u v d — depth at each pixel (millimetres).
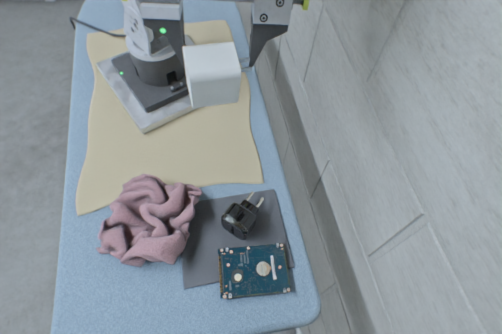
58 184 1526
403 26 393
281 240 517
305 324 471
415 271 443
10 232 1413
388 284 519
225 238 516
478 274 339
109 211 536
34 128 1670
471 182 328
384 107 455
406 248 455
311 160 790
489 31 289
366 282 597
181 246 475
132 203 529
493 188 305
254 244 513
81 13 765
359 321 658
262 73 1194
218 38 741
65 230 519
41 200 1486
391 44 424
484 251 326
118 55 679
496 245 312
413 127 401
